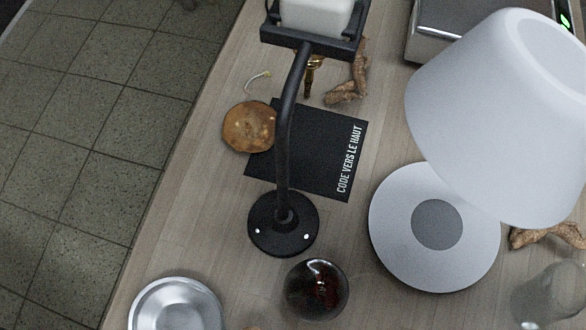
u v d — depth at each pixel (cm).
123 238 162.3
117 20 206.7
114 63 195.6
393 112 75.2
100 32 203.8
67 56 198.1
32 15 210.8
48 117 184.2
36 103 187.4
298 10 44.3
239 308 62.1
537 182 35.3
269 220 65.4
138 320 60.0
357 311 61.9
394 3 85.8
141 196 169.3
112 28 204.6
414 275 62.1
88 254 159.6
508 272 63.8
